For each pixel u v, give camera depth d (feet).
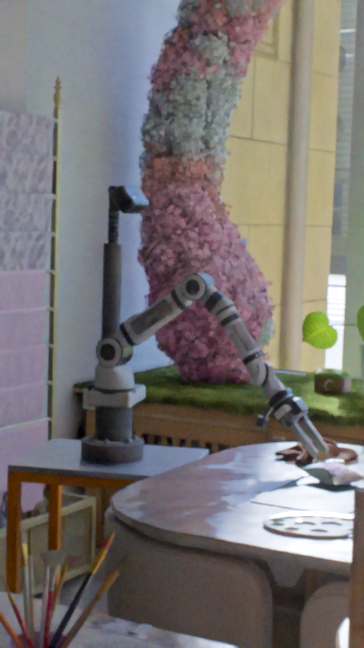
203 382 15.913
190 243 15.732
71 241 15.641
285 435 14.370
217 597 7.519
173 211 15.865
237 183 19.719
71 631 4.724
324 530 7.697
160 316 10.155
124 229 16.764
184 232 15.782
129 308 17.037
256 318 15.708
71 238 15.636
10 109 14.313
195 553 7.598
